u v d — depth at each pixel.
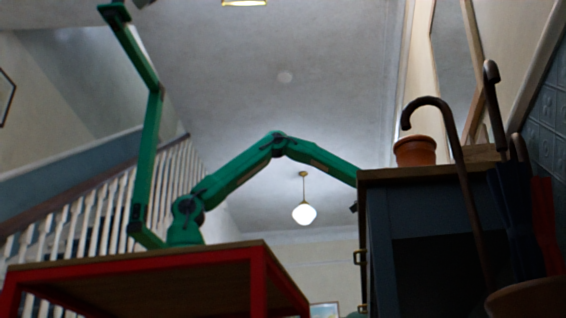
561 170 1.100
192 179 4.468
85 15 3.041
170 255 1.110
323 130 4.695
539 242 0.979
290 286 1.393
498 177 0.940
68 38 4.020
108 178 2.693
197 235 1.385
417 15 2.927
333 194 5.802
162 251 1.107
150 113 1.320
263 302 1.087
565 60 1.048
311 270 6.350
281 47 3.687
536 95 1.215
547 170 1.176
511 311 0.845
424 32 2.716
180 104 3.976
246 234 6.270
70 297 1.214
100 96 4.593
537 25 1.182
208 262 1.113
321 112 4.457
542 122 1.188
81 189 2.386
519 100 1.266
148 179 1.237
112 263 1.077
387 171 1.121
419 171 1.137
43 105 3.618
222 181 1.492
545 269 0.957
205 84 3.843
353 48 3.857
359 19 3.615
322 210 6.099
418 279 1.359
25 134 3.371
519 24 1.298
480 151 1.249
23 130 3.349
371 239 1.064
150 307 1.397
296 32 3.593
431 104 1.133
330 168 1.672
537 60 1.138
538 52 1.125
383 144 5.018
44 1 2.879
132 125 5.337
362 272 1.621
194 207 1.419
